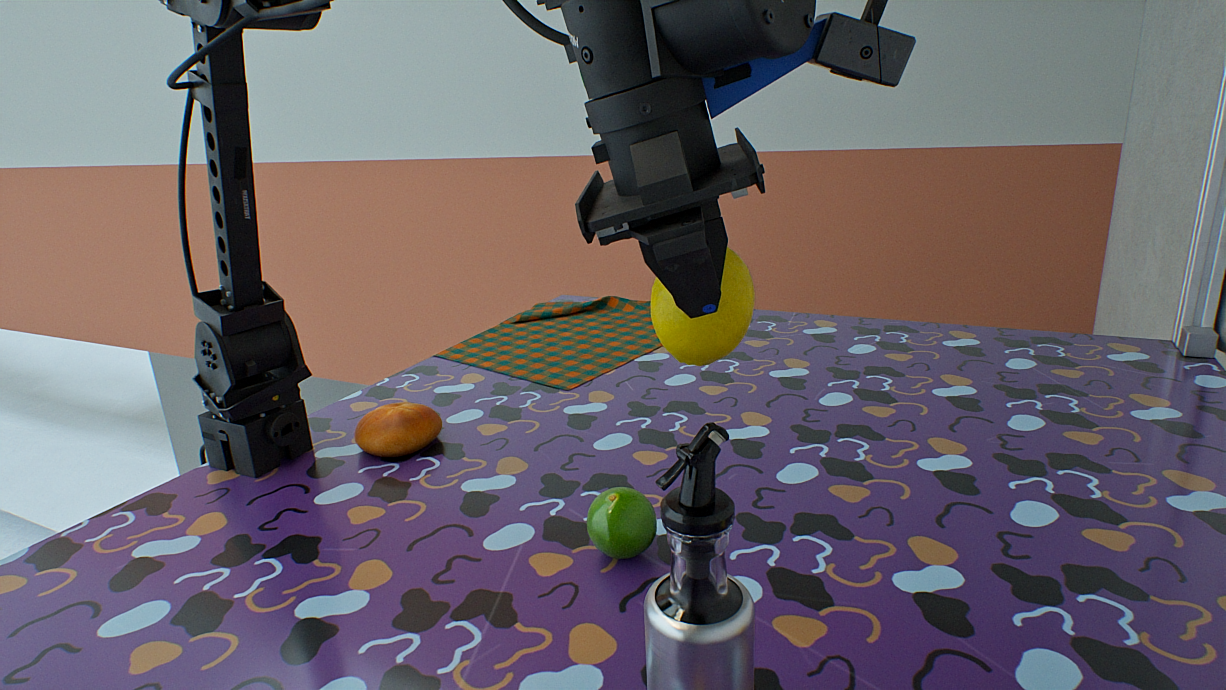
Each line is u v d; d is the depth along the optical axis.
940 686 0.496
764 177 2.834
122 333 5.066
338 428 0.969
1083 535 0.654
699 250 0.335
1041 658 0.516
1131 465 0.769
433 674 0.531
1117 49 2.250
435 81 3.358
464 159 3.414
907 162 2.599
